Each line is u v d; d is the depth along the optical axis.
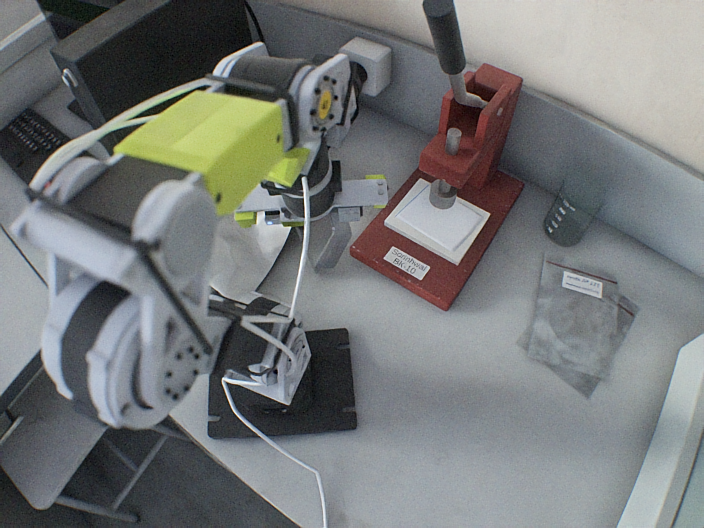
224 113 0.242
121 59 0.483
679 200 0.523
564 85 0.536
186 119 0.236
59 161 0.190
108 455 1.195
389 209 0.636
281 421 0.490
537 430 0.483
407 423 0.496
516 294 0.580
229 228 0.616
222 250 0.590
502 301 0.575
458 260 0.576
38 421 0.811
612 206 0.610
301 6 0.706
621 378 0.509
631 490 0.434
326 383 0.514
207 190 0.210
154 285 0.177
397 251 0.598
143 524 1.089
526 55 0.539
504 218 0.627
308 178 0.370
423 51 0.621
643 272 0.591
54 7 0.683
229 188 0.226
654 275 0.588
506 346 0.542
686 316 0.549
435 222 0.609
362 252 0.599
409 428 0.492
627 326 0.547
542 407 0.497
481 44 0.569
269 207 0.449
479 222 0.607
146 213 0.174
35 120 0.815
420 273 0.579
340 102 0.326
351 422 0.488
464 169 0.488
